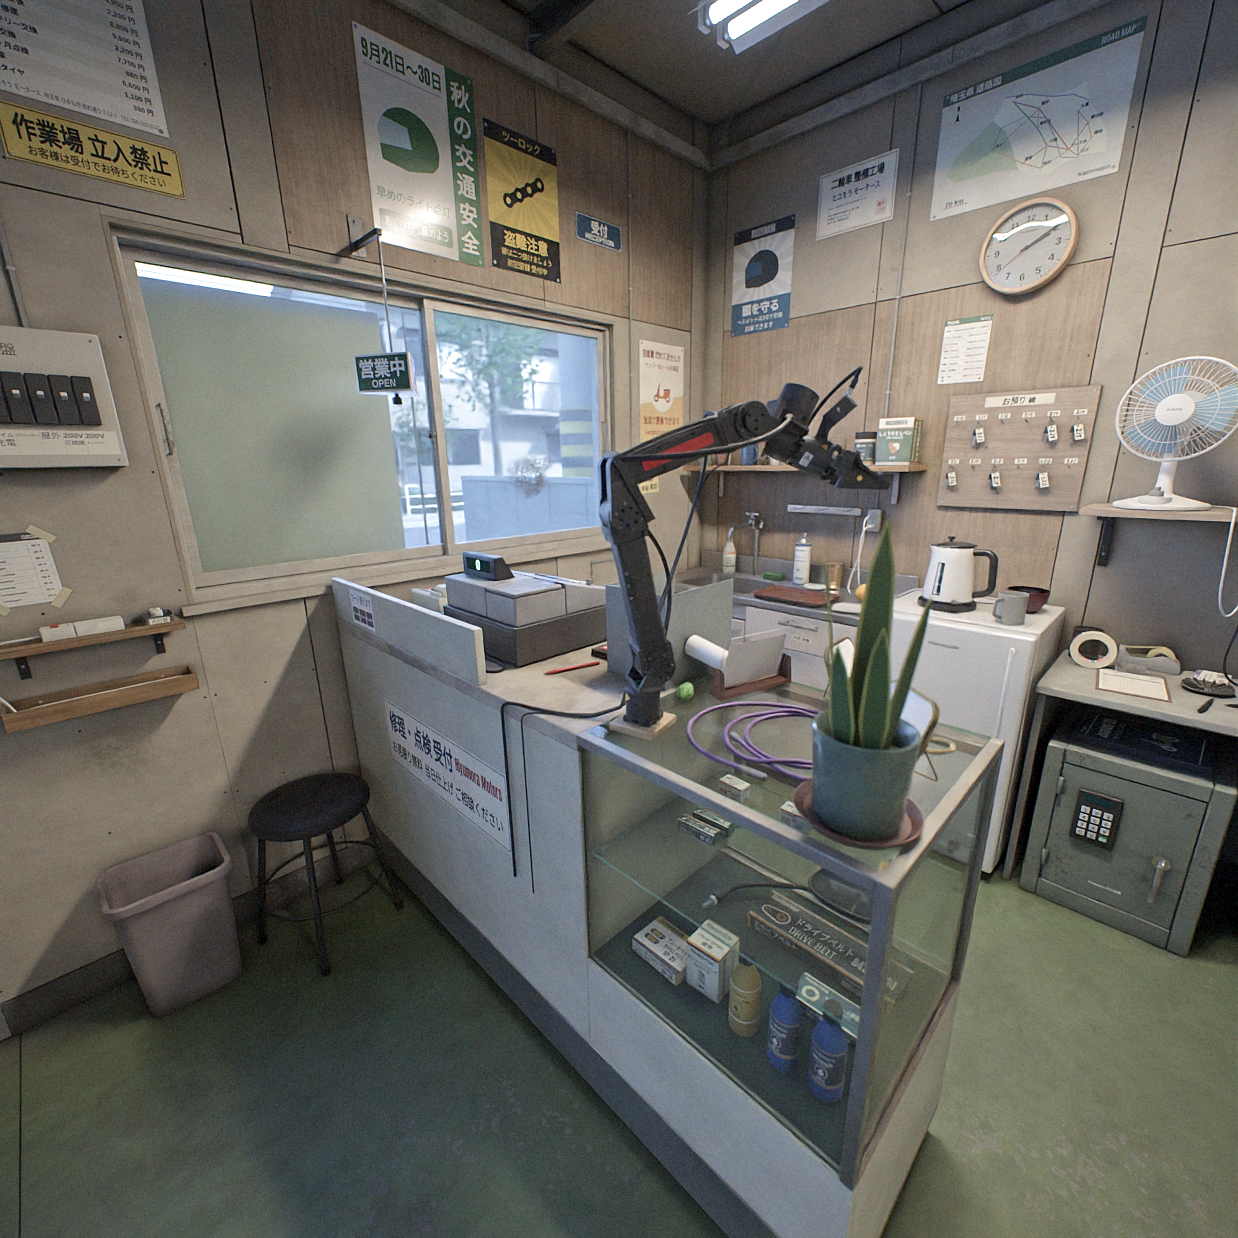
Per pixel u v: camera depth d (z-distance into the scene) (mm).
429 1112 1257
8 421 1194
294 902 1862
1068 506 1918
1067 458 1894
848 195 2205
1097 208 1736
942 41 1919
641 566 930
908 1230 1054
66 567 1352
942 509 2202
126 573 1430
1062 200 1787
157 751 1542
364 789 1698
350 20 1547
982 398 2025
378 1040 1415
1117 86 1655
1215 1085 1287
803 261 2377
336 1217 1084
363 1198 1112
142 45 1283
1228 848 1824
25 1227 1077
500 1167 1157
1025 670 1691
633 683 1003
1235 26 1490
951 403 2094
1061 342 1858
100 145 1265
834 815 725
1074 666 1849
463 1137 1209
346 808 1604
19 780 1363
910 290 2127
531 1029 1436
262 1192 1123
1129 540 1840
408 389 1604
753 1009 966
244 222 1465
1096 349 1801
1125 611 1883
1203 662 1777
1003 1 1794
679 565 2959
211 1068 1355
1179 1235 1042
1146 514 1598
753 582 2752
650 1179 1134
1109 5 1636
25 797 1375
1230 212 1558
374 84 1611
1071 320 1830
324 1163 1168
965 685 1815
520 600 1302
